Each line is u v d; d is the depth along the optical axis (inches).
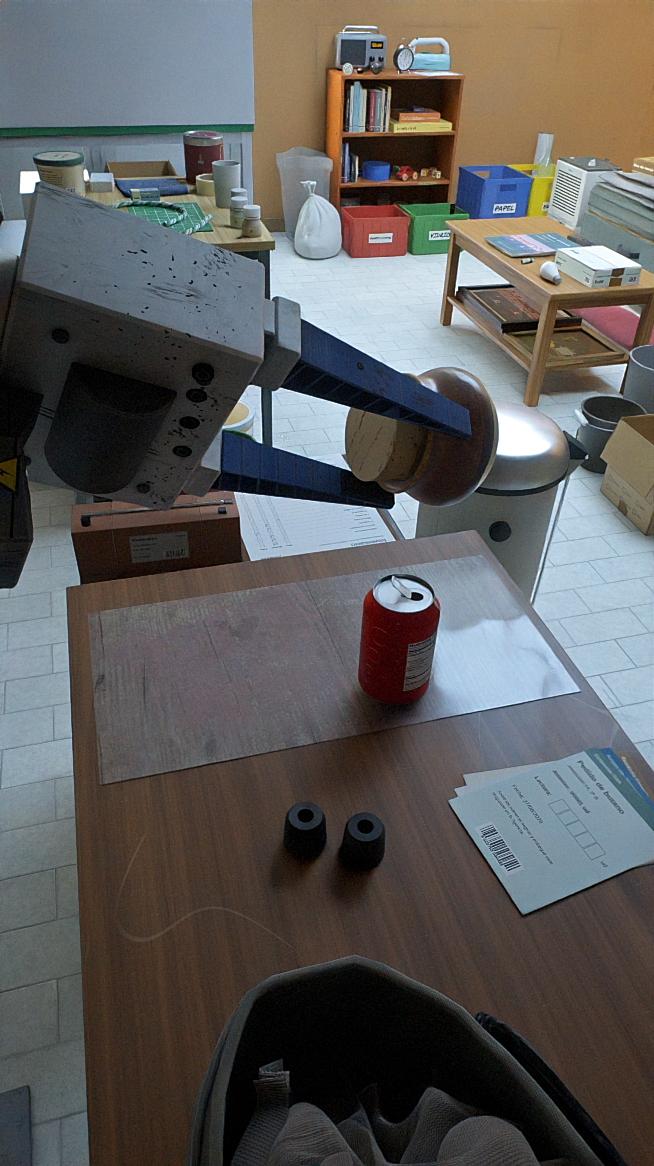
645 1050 19.73
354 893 22.80
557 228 128.91
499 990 20.78
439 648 30.90
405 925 22.09
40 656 72.17
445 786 25.82
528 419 59.78
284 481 15.90
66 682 69.73
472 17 166.91
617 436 91.55
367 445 15.85
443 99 171.54
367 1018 18.95
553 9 170.07
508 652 30.83
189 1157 15.46
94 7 104.66
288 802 25.17
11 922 52.58
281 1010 18.10
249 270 12.44
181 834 24.15
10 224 148.40
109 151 165.19
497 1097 16.94
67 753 63.64
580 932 22.08
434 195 182.81
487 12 167.09
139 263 11.46
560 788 25.79
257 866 23.38
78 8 104.27
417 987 16.84
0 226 147.18
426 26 165.66
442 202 179.31
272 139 170.72
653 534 90.25
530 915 22.43
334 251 166.64
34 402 12.00
